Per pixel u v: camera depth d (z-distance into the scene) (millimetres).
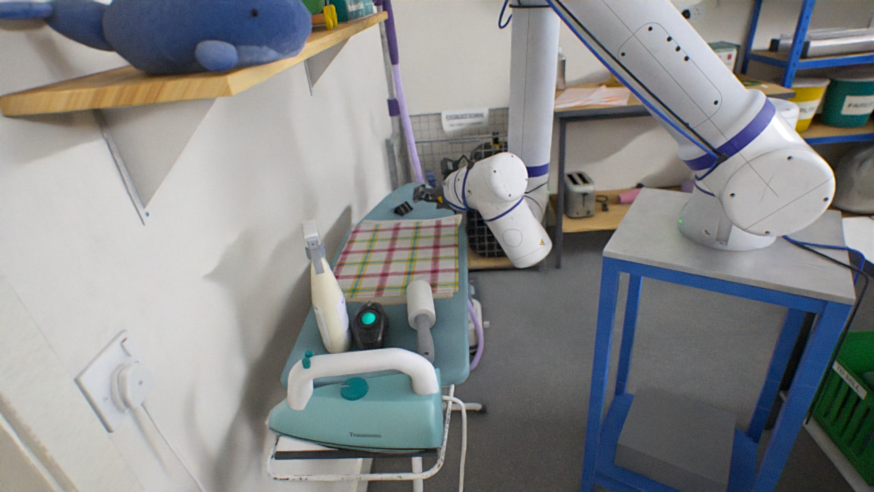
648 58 759
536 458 1660
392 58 1545
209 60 417
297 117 1225
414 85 2784
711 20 2552
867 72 2484
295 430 704
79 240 526
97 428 515
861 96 2390
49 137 497
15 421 434
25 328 441
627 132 2869
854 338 1445
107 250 565
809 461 1554
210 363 765
